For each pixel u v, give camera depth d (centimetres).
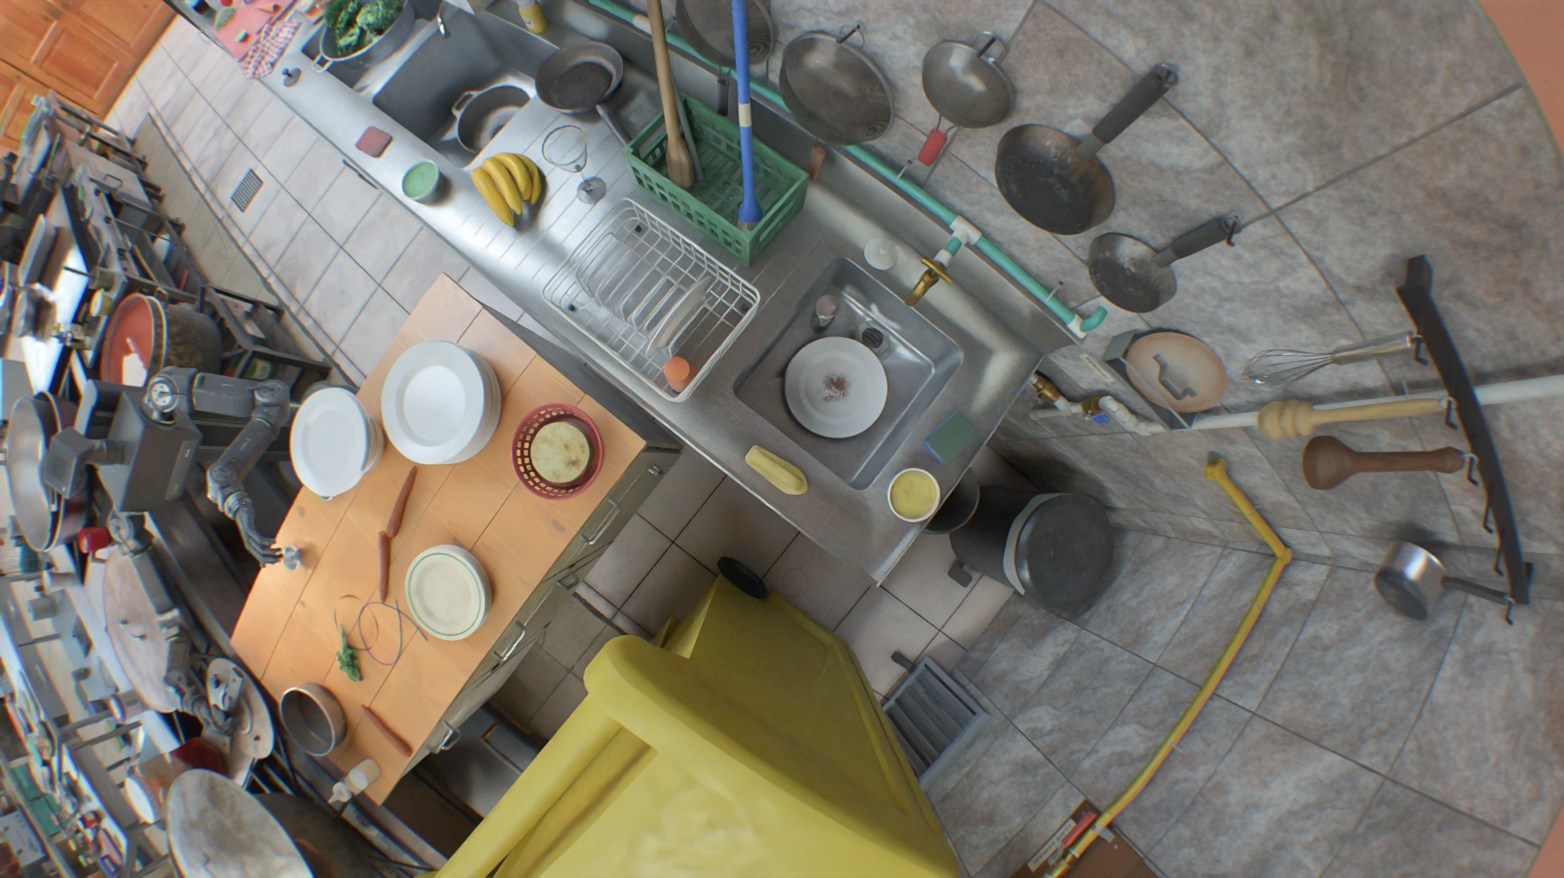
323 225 206.9
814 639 181.7
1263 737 69.3
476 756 182.5
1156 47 40.1
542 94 112.5
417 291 204.7
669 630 171.1
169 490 99.4
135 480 86.6
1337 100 27.7
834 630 197.4
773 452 111.1
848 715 120.2
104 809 104.0
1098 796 96.7
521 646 161.9
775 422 130.5
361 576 109.6
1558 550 21.1
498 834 71.0
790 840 67.7
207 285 157.8
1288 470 74.4
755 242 102.6
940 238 102.8
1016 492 170.0
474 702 147.6
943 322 112.5
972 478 172.0
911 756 165.7
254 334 164.7
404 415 103.1
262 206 207.9
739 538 199.4
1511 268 18.9
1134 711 106.2
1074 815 97.2
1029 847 101.6
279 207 207.7
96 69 179.0
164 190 210.0
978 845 115.9
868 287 119.2
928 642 197.0
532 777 72.3
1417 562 46.9
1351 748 49.6
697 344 112.3
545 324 112.3
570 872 67.7
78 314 116.7
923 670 190.2
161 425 90.6
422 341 112.5
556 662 196.7
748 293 112.9
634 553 199.1
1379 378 44.5
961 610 197.7
